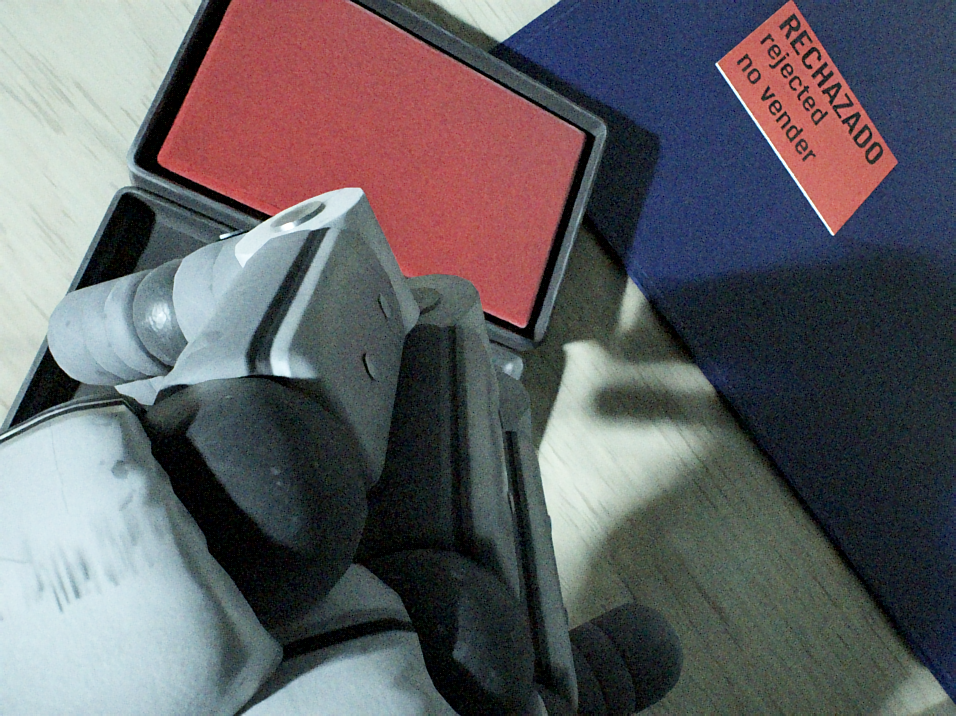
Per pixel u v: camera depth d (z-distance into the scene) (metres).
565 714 0.066
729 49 0.261
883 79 0.293
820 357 0.260
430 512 0.057
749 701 0.233
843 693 0.248
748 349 0.247
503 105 0.204
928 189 0.295
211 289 0.073
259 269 0.059
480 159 0.200
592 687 0.112
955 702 0.267
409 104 0.194
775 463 0.246
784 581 0.244
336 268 0.058
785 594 0.244
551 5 0.236
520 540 0.080
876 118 0.288
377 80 0.191
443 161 0.195
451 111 0.198
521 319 0.199
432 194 0.193
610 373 0.227
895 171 0.288
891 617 0.259
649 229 0.237
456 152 0.197
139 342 0.080
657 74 0.246
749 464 0.245
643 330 0.234
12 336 0.165
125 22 0.184
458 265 0.194
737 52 0.261
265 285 0.055
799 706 0.240
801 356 0.256
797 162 0.266
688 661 0.225
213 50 0.176
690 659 0.226
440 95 0.197
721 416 0.243
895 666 0.259
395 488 0.060
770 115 0.263
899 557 0.263
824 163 0.271
